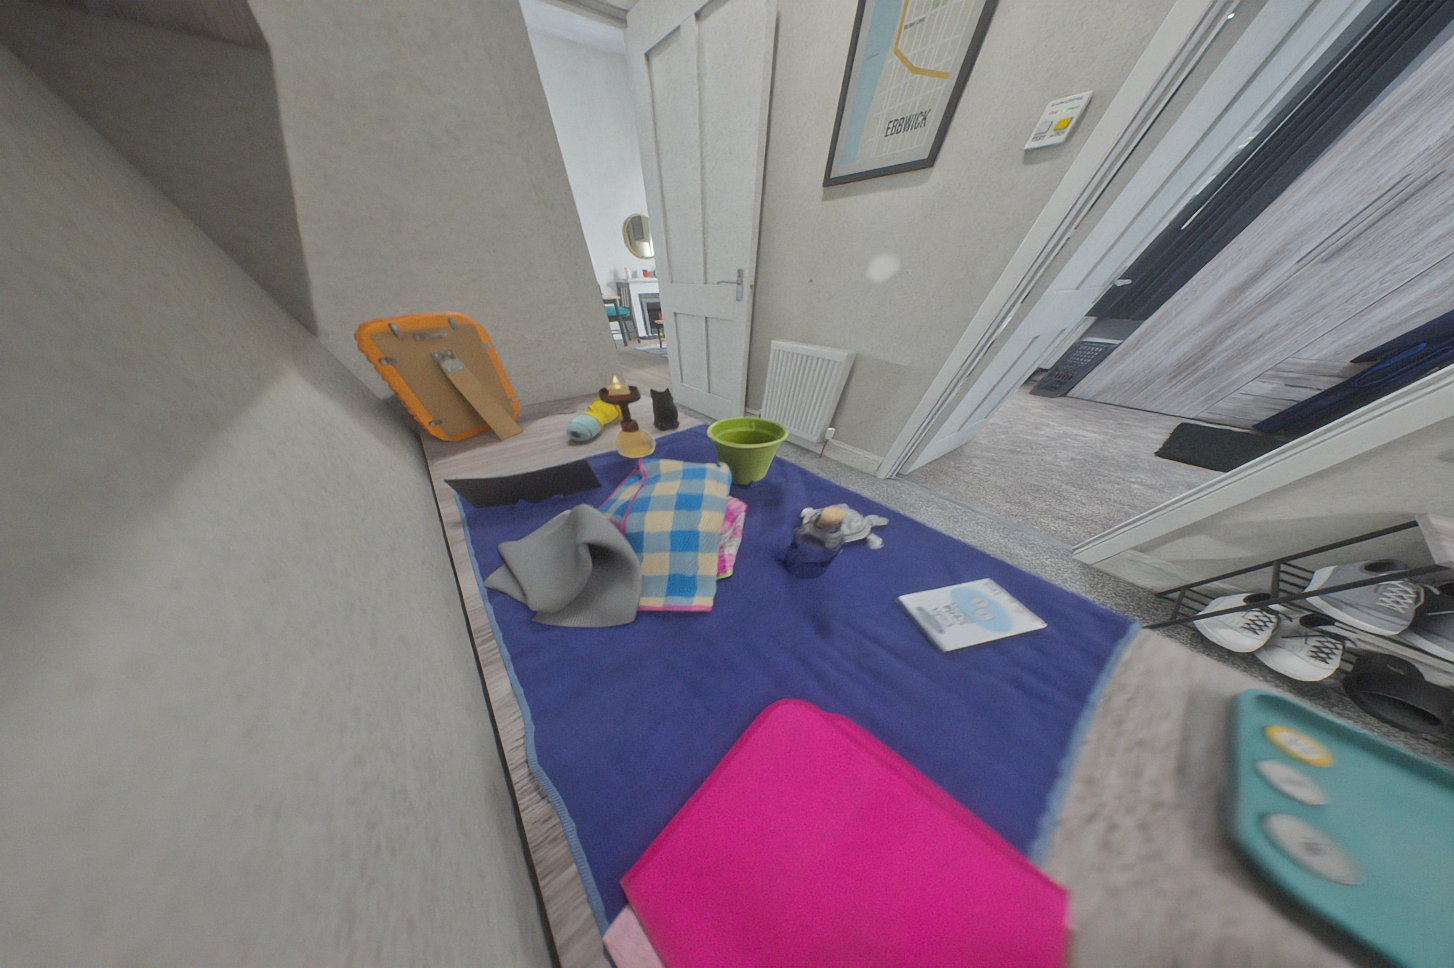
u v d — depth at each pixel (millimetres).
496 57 361
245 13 253
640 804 160
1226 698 198
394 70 334
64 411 116
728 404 2136
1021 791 163
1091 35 660
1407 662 792
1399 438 661
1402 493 691
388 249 415
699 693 201
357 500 250
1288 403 2020
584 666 215
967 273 1004
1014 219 873
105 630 89
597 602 246
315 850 97
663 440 500
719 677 209
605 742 175
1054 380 2654
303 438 242
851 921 124
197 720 93
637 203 4048
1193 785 165
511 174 427
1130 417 2376
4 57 234
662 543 253
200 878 76
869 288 1233
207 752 91
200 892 75
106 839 69
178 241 278
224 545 135
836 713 192
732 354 1826
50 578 87
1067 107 717
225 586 124
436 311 481
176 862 75
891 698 198
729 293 1588
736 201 1303
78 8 247
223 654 109
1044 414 2433
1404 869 140
